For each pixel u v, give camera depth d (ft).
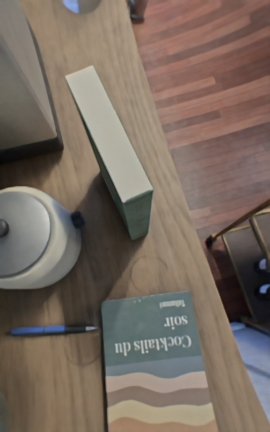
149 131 1.604
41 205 1.134
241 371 1.267
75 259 1.354
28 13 1.829
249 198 4.534
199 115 4.977
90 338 1.323
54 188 1.535
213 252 4.326
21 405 1.273
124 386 1.203
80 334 1.330
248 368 2.450
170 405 1.181
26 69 1.154
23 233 1.085
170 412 1.175
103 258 1.420
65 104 1.673
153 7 5.580
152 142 1.585
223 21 5.422
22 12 1.543
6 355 1.323
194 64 5.250
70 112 1.658
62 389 1.276
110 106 0.846
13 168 1.576
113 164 0.796
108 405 1.190
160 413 1.176
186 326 1.252
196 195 4.586
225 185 4.611
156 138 1.591
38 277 1.122
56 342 1.326
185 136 4.882
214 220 4.461
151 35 5.449
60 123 1.641
